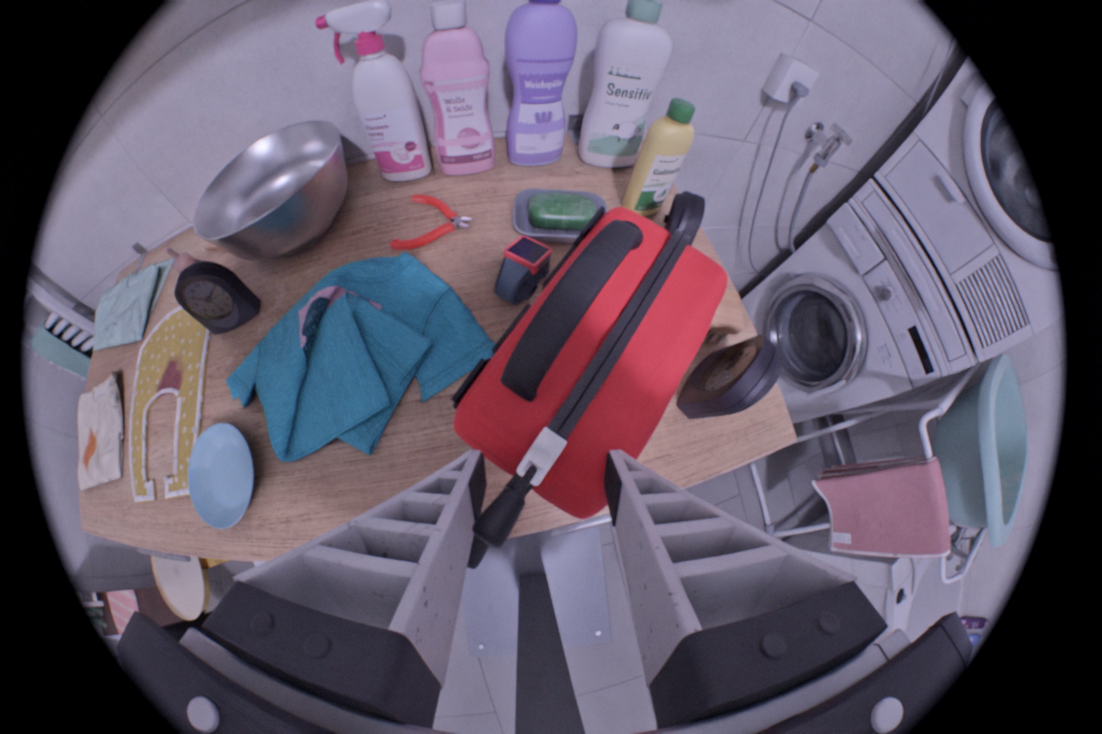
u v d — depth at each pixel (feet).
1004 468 1.016
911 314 1.733
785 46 1.004
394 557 0.200
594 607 3.071
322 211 0.986
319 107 1.033
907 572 1.586
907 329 1.796
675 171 1.086
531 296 1.125
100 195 0.585
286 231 0.898
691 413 0.961
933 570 1.932
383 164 1.215
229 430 0.807
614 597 3.161
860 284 2.234
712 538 0.192
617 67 0.938
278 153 1.057
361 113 0.957
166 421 0.816
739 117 1.533
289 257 1.135
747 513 3.583
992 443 0.782
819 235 2.579
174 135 0.714
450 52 0.807
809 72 1.048
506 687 2.654
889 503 1.517
